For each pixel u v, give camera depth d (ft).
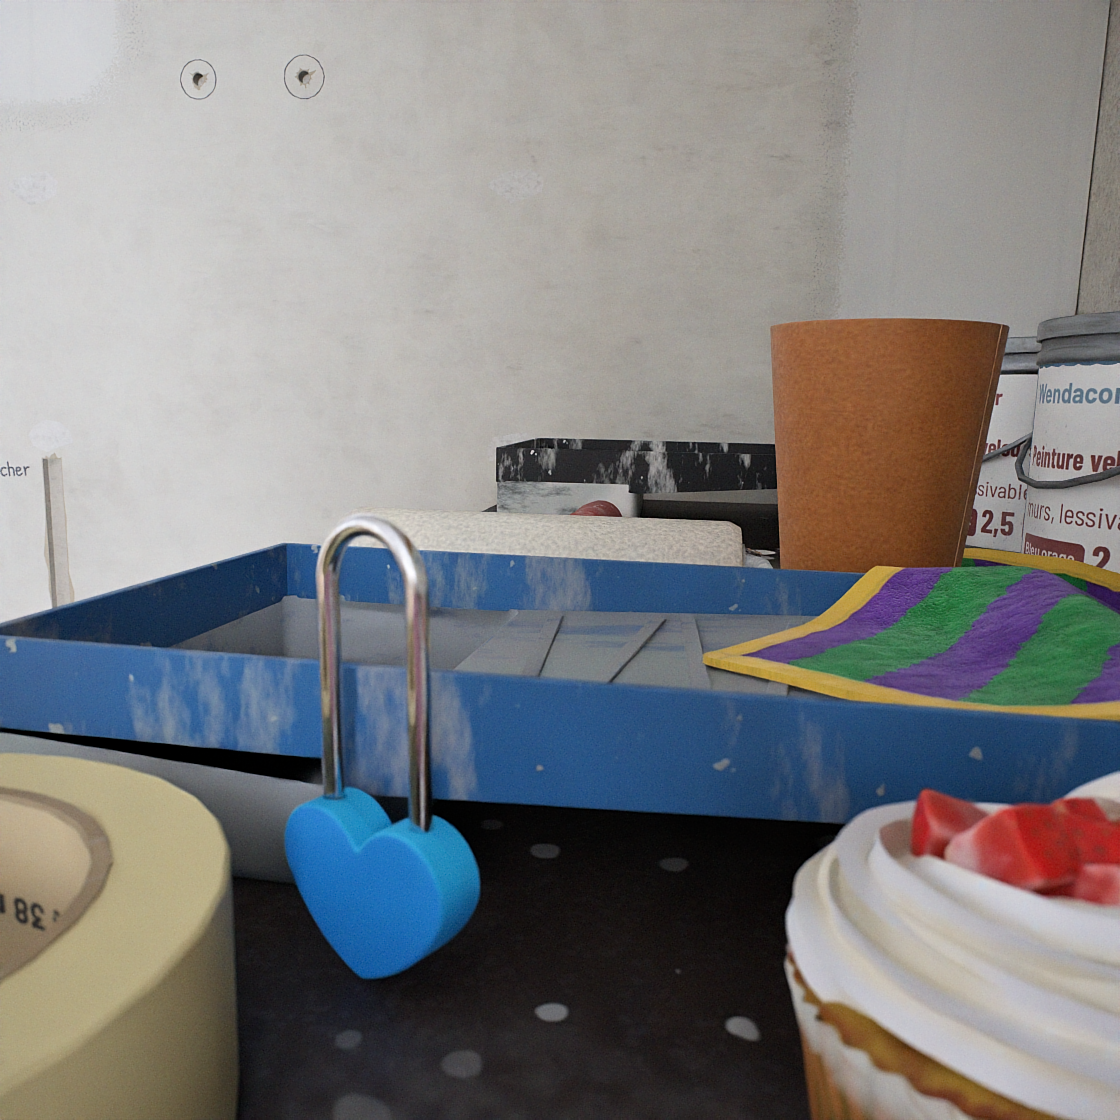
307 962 0.575
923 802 0.398
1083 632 0.740
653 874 0.693
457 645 1.120
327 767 0.565
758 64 3.398
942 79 3.324
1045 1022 0.308
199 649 0.968
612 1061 0.494
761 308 3.532
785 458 1.151
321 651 0.553
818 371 1.078
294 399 3.835
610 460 2.492
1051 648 0.742
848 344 1.048
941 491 1.074
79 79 3.742
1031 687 0.689
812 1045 0.382
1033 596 0.862
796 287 3.503
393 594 1.125
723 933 0.617
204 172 3.735
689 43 3.418
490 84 3.535
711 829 0.769
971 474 1.097
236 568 1.030
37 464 4.036
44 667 0.665
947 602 0.931
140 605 0.868
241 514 3.946
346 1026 0.517
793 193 3.452
